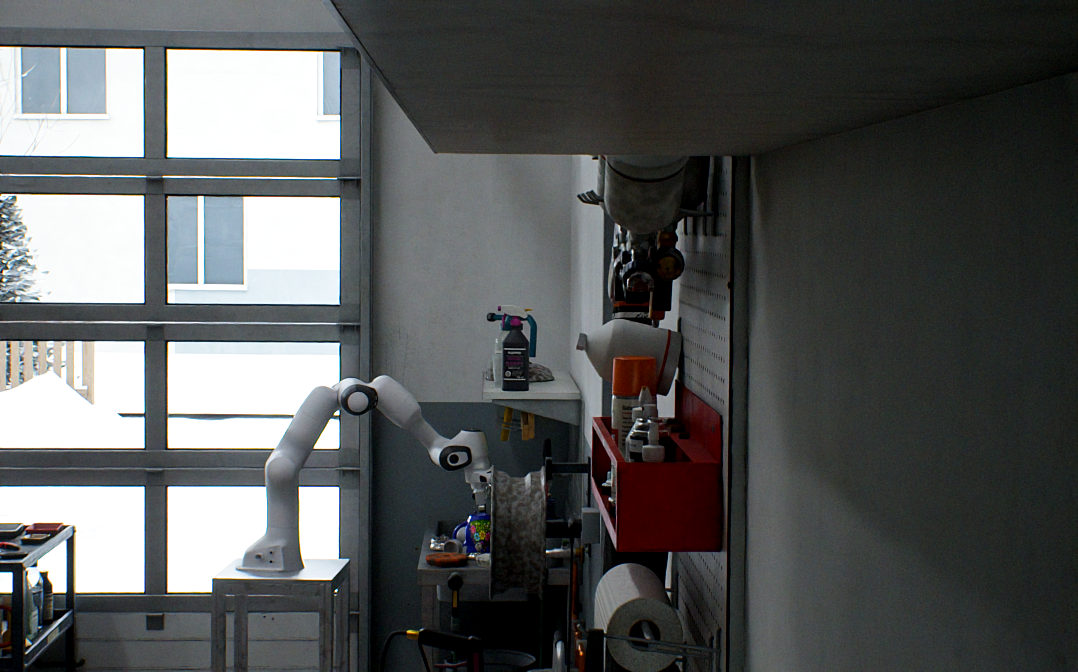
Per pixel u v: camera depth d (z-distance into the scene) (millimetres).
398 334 7265
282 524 6489
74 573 7126
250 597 7243
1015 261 1157
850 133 1683
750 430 2305
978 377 1242
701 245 2642
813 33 841
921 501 1401
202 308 7183
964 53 932
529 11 762
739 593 2347
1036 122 1116
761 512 2210
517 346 6325
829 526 1774
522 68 1039
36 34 7120
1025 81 1107
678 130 1694
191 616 7240
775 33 842
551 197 7259
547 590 7330
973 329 1255
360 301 7210
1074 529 1040
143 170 7151
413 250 7252
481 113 1461
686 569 2813
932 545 1367
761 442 2213
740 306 2330
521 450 7301
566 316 7282
